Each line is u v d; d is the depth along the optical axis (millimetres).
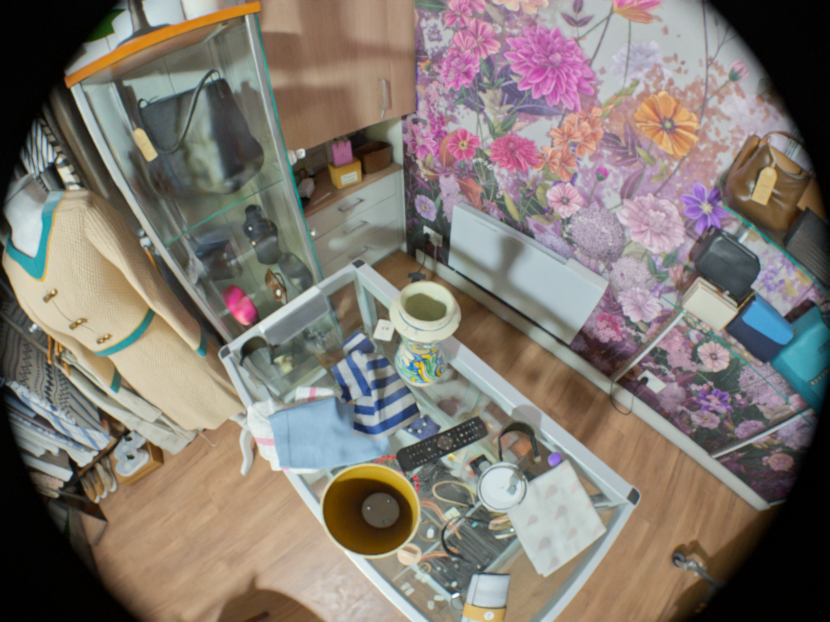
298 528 1118
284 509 1172
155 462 1164
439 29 957
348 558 1041
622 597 789
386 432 587
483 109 1113
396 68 1115
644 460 1233
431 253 2041
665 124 643
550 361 1673
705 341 901
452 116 1245
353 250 1840
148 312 578
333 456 531
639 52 555
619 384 1425
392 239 2069
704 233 729
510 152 1166
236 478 1245
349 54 925
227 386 886
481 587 362
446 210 1686
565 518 458
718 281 649
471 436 569
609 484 491
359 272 890
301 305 710
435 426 839
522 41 793
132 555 837
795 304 513
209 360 807
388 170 1655
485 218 1483
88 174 487
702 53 413
